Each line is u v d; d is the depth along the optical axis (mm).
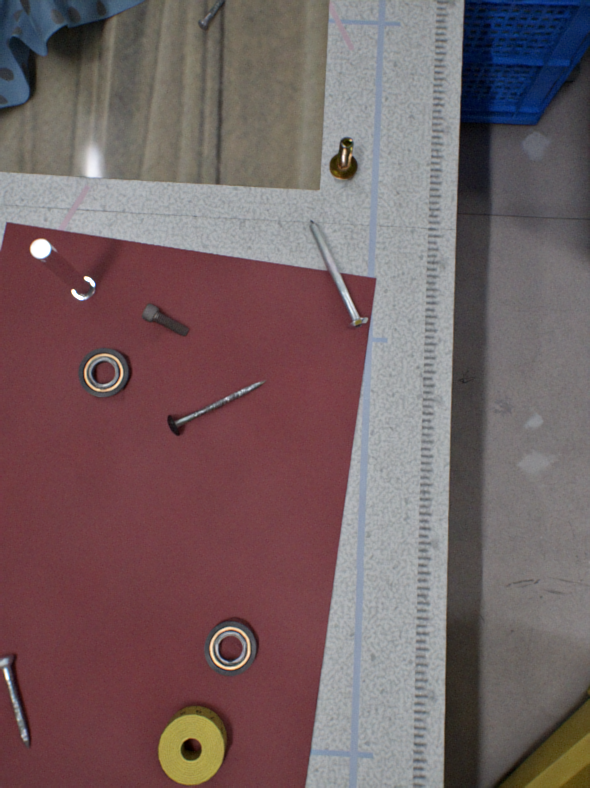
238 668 468
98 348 500
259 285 506
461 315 1325
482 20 1084
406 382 501
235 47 530
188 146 521
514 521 1279
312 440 493
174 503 487
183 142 521
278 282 507
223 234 514
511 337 1320
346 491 492
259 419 495
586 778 1106
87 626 477
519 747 1233
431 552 487
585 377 1312
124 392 497
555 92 1244
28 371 498
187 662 475
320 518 486
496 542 1275
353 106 526
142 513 486
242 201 517
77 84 526
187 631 477
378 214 516
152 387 497
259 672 474
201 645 476
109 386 489
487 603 1262
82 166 518
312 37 531
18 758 467
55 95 525
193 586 481
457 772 1228
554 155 1363
